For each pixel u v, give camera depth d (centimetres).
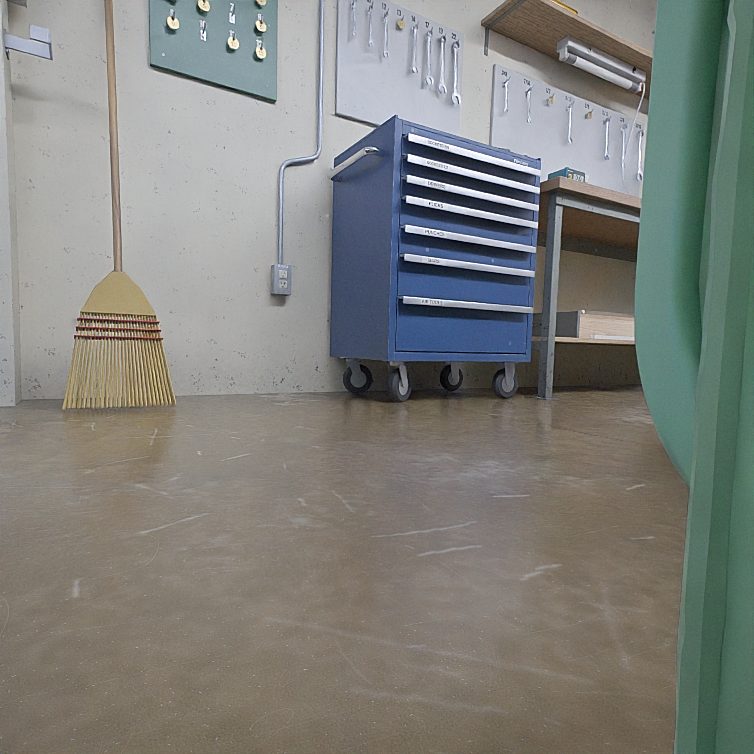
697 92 19.3
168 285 177.6
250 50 183.9
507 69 245.1
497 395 201.3
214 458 86.2
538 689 30.1
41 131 156.4
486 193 178.9
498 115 244.6
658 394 20.6
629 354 314.9
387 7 210.2
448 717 27.6
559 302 279.4
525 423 137.0
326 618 37.0
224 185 184.6
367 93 208.6
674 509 65.4
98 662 31.5
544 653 33.6
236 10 180.5
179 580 42.3
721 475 13.5
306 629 35.5
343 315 195.0
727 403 13.4
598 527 57.8
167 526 54.4
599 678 31.3
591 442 111.4
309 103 198.4
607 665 32.6
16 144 153.6
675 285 19.9
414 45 215.1
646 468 88.0
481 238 179.3
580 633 36.1
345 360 215.1
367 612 38.0
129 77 167.1
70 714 27.3
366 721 27.1
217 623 36.0
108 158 165.7
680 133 19.8
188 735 25.9
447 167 169.4
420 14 220.6
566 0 263.6
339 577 43.5
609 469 86.4
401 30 214.3
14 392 143.9
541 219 242.2
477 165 179.6
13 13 151.3
